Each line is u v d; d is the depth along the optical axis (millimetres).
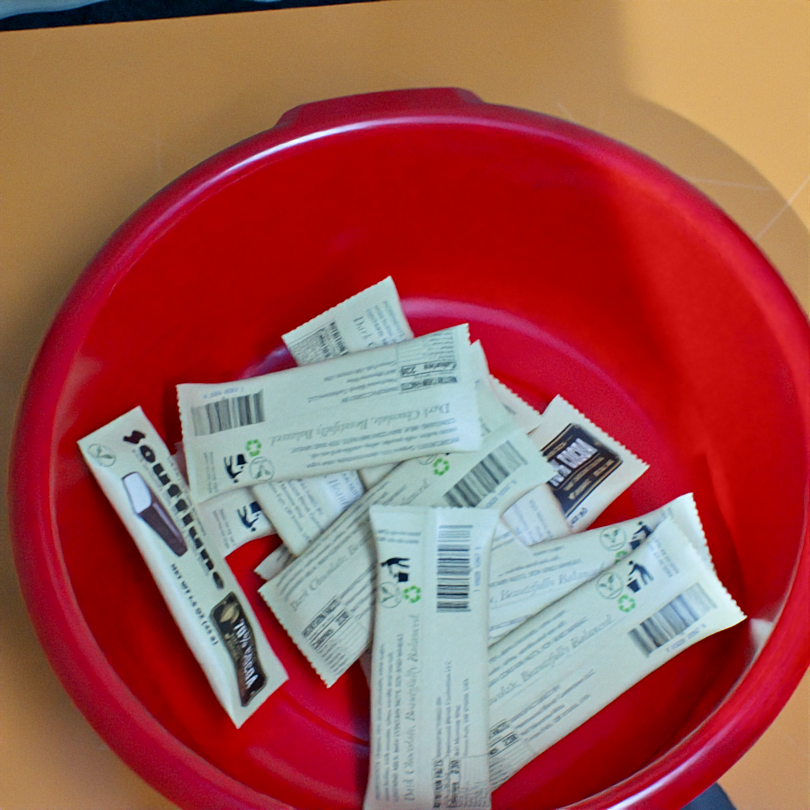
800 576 925
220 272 1061
